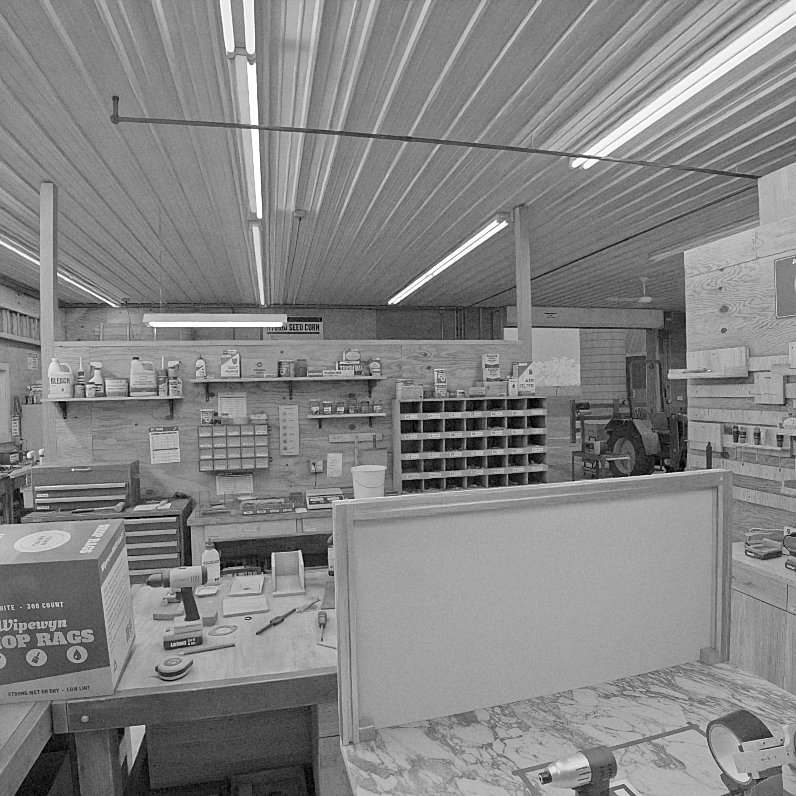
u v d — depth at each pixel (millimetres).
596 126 3349
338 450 4466
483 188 4428
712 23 2327
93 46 2412
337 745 1565
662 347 12036
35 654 1334
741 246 3024
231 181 4146
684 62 2614
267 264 6870
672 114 3188
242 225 5232
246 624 1852
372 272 7577
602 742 1216
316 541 4429
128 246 5847
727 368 2956
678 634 1546
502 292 8625
